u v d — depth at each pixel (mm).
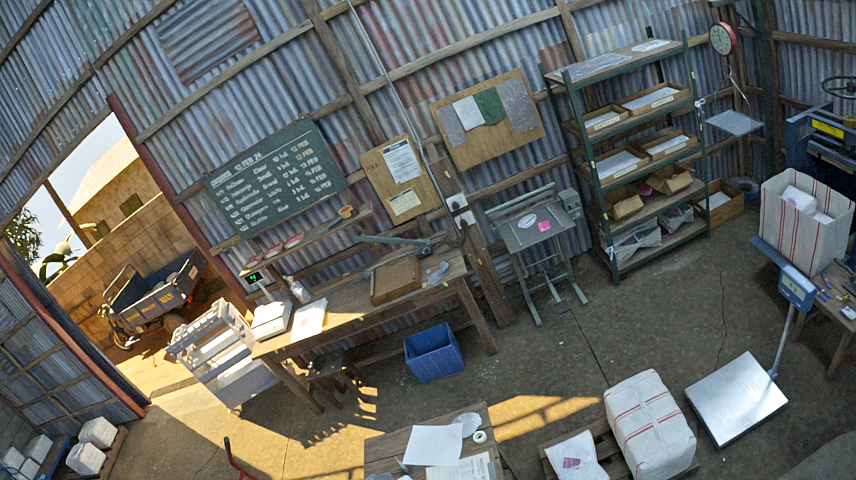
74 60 2254
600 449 1934
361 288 2991
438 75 2724
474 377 2962
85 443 3572
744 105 2795
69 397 4178
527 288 3498
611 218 2900
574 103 2294
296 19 2424
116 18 2176
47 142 2538
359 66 2647
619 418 1739
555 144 3026
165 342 5958
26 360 3794
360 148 2924
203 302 6500
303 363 3896
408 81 2717
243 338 3495
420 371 3044
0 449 3749
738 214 2887
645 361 2370
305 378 3767
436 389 3021
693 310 2462
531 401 2566
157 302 5278
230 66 2471
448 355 2981
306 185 2928
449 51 2575
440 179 2581
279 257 2971
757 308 2157
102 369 4185
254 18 2368
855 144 1409
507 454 2312
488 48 2632
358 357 3713
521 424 2453
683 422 1541
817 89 1894
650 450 1518
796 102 2122
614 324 2746
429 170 2530
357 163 2979
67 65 2269
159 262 6289
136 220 5857
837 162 1566
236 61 2521
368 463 1788
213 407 3952
